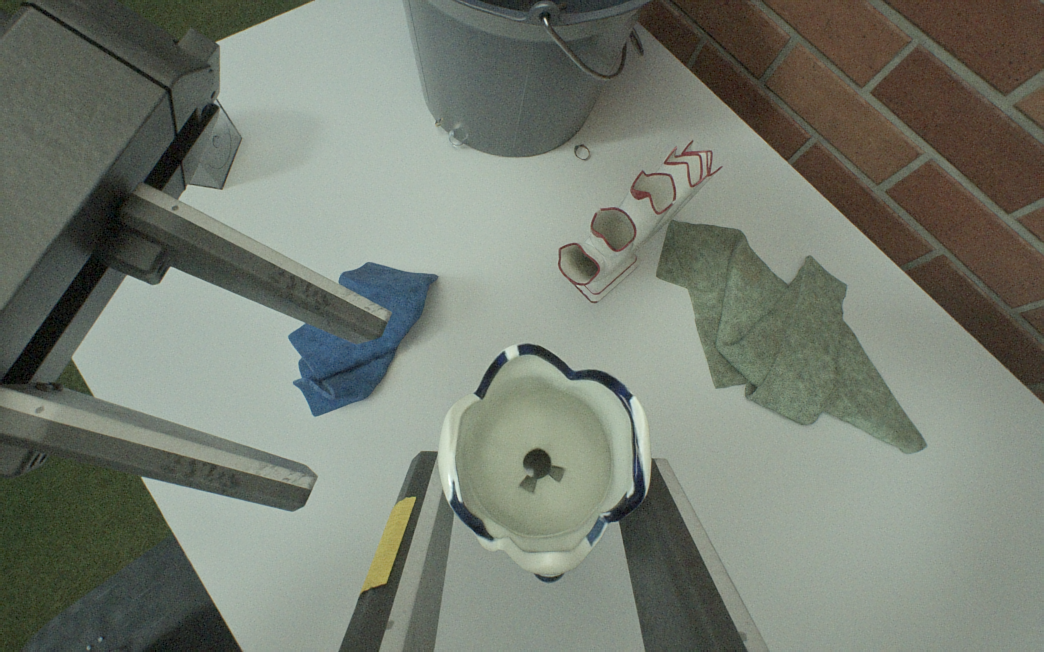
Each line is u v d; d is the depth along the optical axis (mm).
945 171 602
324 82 618
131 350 483
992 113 532
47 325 105
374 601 69
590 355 535
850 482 520
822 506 508
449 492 86
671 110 667
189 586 928
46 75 82
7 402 83
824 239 623
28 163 80
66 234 83
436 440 487
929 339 591
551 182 606
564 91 504
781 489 509
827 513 506
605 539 473
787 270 601
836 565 489
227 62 612
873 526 507
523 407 147
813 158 723
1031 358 648
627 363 537
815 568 486
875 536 504
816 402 512
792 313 542
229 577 428
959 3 502
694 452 512
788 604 472
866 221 716
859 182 692
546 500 144
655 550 85
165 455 95
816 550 492
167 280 511
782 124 731
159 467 95
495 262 560
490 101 511
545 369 101
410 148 599
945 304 697
